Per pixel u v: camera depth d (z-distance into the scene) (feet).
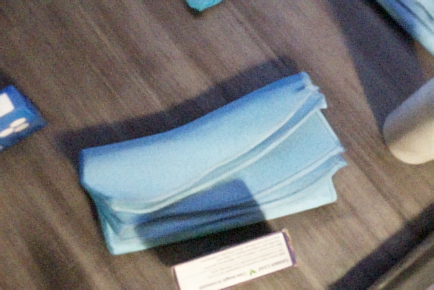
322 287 1.338
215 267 1.117
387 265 1.352
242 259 1.123
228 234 1.368
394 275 1.284
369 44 1.494
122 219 1.278
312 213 1.382
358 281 1.342
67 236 1.363
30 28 1.498
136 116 1.440
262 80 1.466
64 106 1.445
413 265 1.303
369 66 1.478
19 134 1.375
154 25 1.503
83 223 1.371
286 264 1.121
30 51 1.482
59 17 1.506
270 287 1.337
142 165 1.295
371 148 1.423
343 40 1.496
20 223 1.370
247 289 1.336
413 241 1.367
